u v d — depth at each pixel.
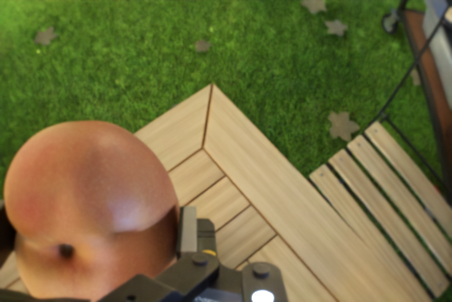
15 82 1.465
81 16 1.642
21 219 0.126
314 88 1.459
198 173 0.461
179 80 1.462
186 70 1.493
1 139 1.340
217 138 0.483
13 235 0.150
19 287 0.387
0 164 1.292
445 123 1.176
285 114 1.388
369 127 0.795
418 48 1.341
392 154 0.763
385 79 1.474
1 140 1.341
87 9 1.681
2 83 1.467
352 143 0.784
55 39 1.590
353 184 0.750
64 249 0.140
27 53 1.550
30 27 1.634
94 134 0.138
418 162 1.298
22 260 0.138
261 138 0.484
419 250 0.678
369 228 0.711
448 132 1.136
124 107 1.404
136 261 0.135
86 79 1.475
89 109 1.401
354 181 0.752
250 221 0.434
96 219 0.124
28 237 0.131
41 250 0.137
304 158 1.317
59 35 1.601
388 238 1.179
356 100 1.432
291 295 0.394
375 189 0.740
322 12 1.674
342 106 1.422
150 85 1.451
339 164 0.770
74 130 0.138
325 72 1.493
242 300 0.102
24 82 1.475
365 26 1.639
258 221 0.434
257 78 1.477
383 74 1.506
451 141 1.115
